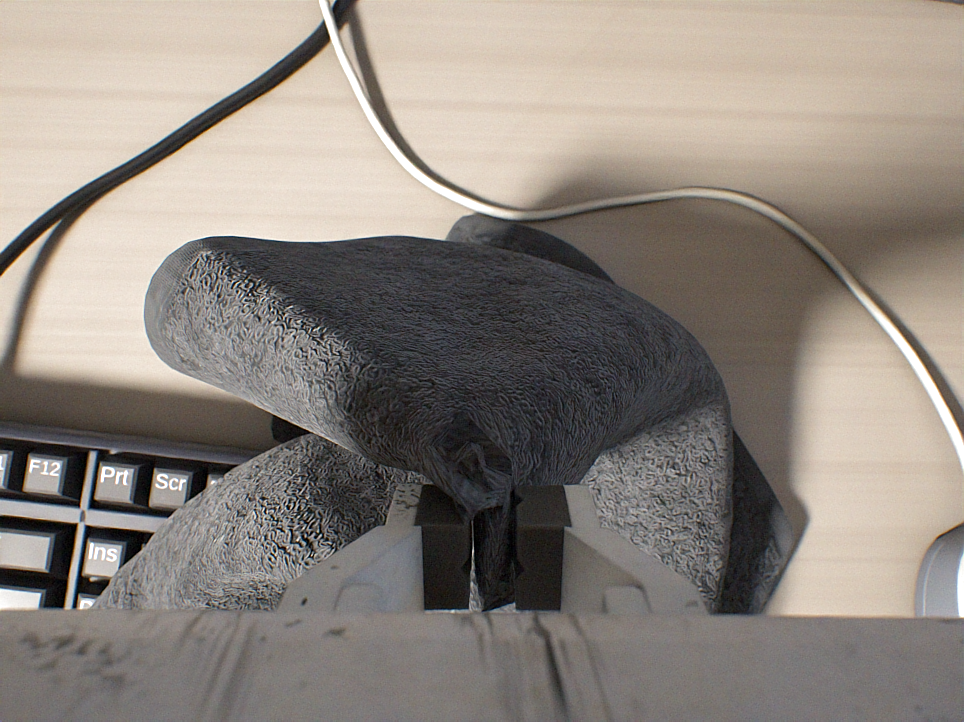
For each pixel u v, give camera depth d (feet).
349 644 0.223
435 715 0.195
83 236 0.860
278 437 0.815
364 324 0.482
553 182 0.900
